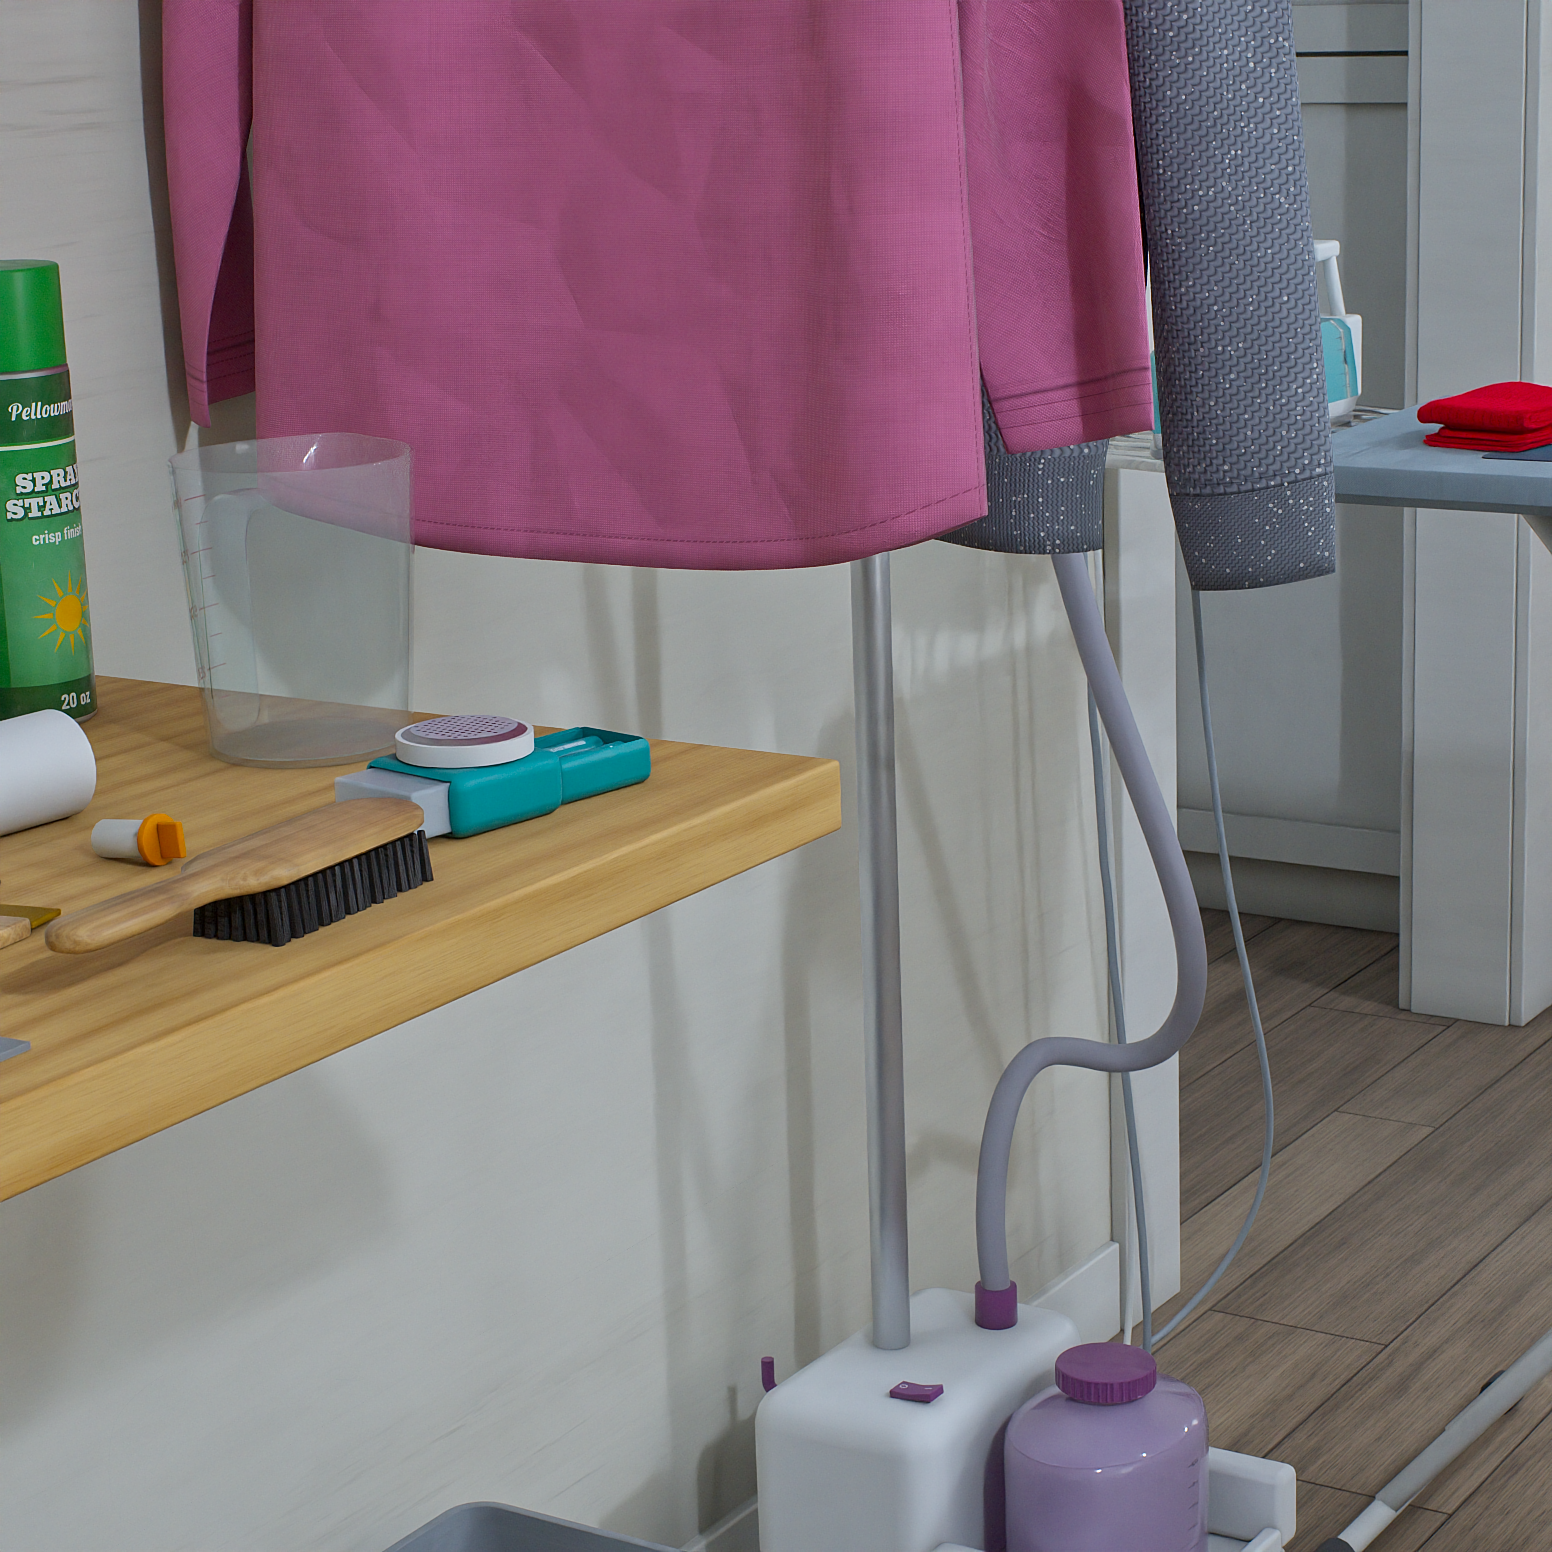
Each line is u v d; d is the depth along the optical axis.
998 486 1.934
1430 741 4.035
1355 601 4.341
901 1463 2.427
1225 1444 2.982
